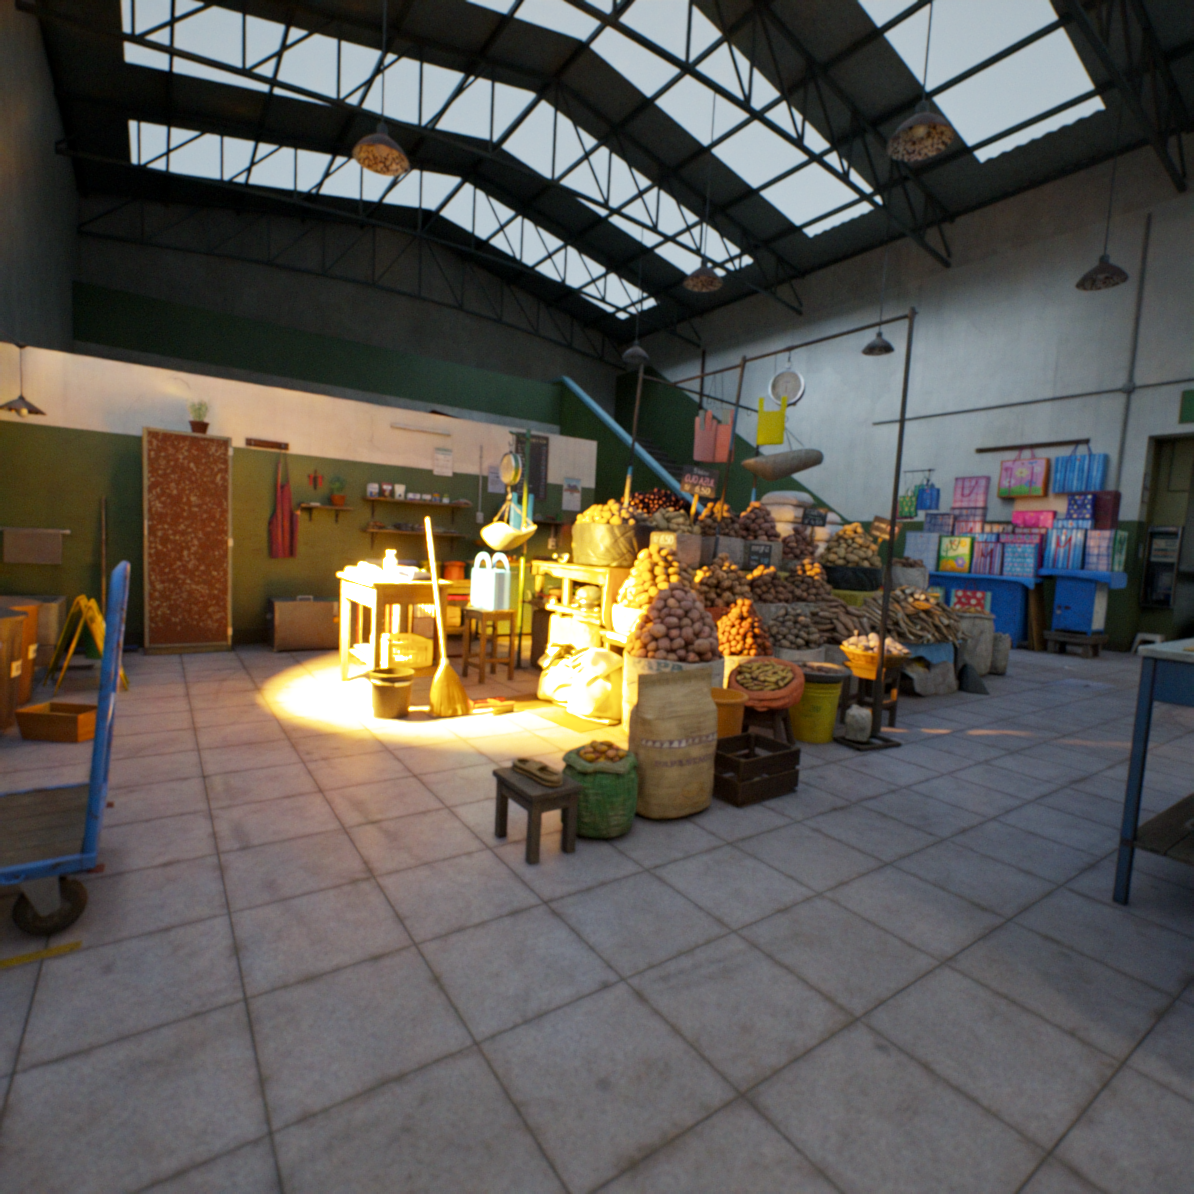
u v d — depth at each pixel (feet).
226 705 12.796
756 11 25.284
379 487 21.528
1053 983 5.536
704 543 18.039
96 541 17.379
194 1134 3.757
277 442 19.590
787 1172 3.715
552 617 16.981
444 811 8.372
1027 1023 5.033
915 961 5.741
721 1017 4.925
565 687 13.997
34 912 5.407
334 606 19.259
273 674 15.738
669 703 8.428
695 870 7.170
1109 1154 3.937
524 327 54.422
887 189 33.716
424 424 22.190
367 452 21.195
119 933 5.552
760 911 6.415
